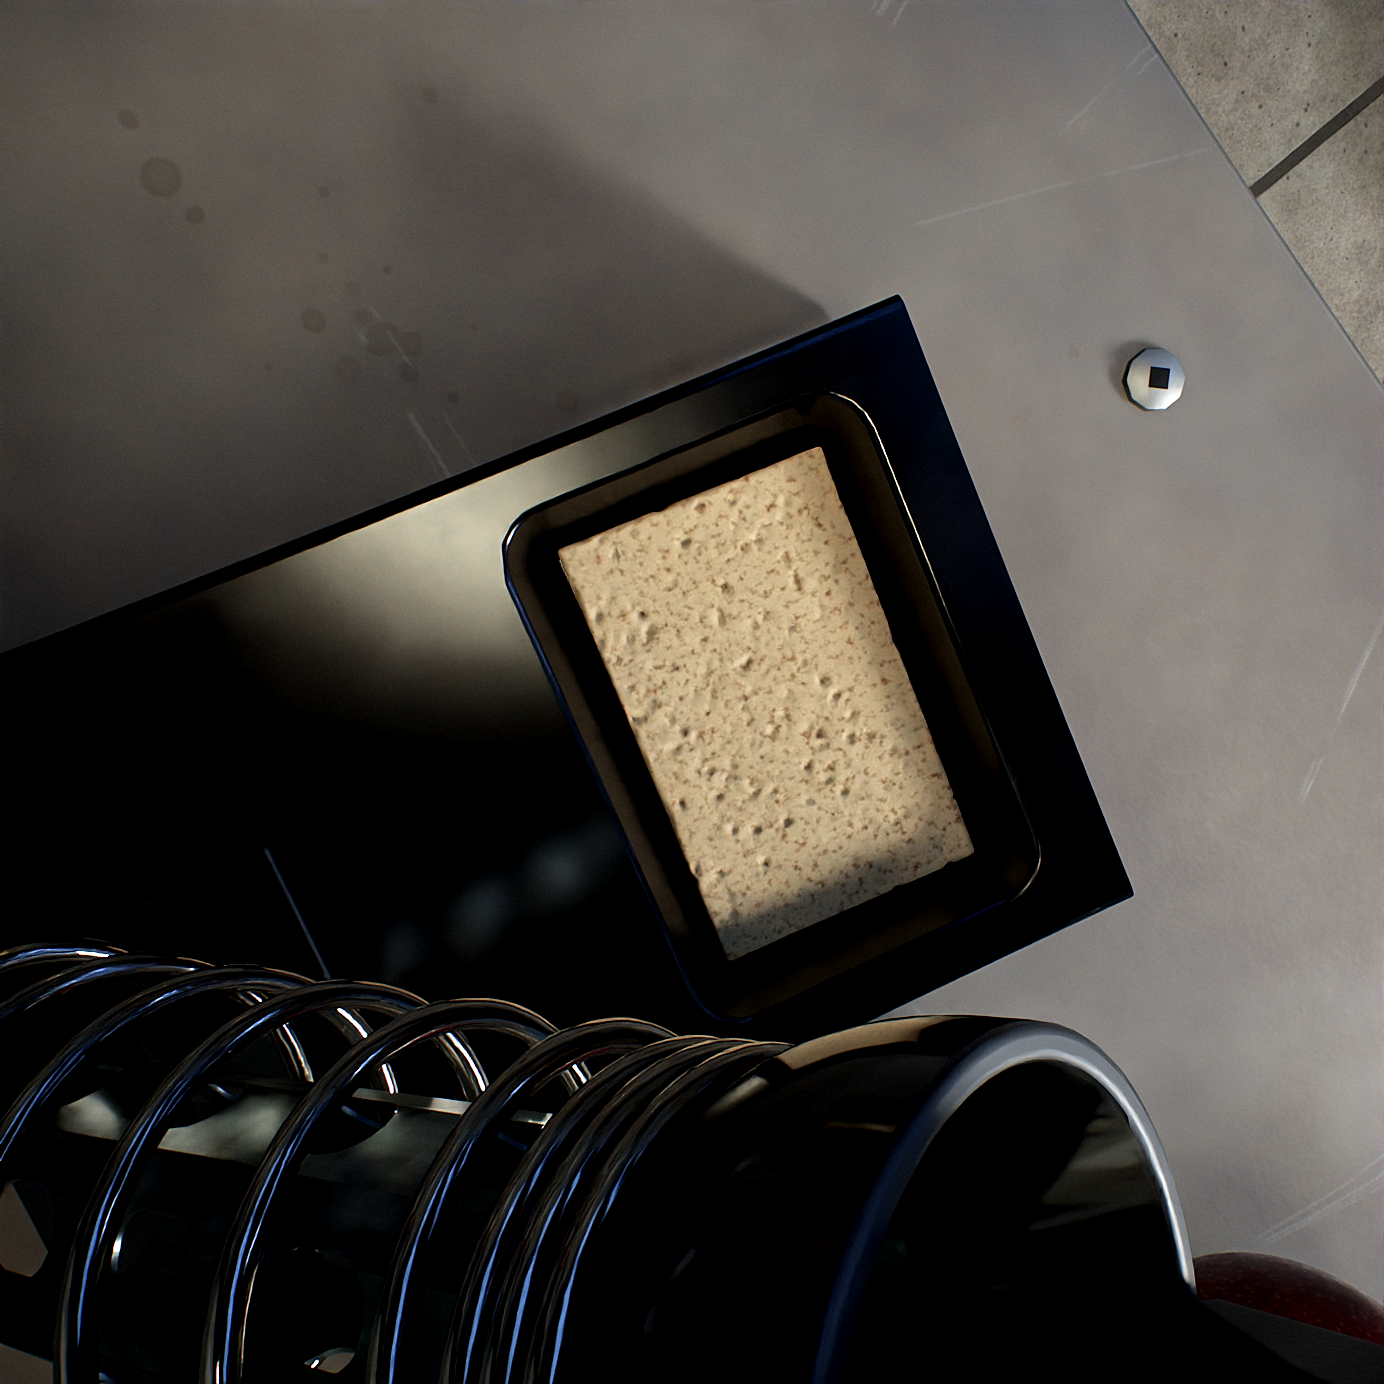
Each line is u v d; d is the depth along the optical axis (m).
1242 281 0.216
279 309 0.193
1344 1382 0.071
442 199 0.195
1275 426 0.219
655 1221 0.070
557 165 0.198
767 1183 0.067
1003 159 0.208
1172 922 0.224
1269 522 0.220
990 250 0.209
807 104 0.202
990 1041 0.073
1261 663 0.222
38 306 0.189
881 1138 0.066
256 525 0.195
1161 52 1.128
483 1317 0.075
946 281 0.208
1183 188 0.213
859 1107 0.068
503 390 0.199
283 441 0.195
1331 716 0.225
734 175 0.202
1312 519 0.221
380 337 0.196
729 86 0.200
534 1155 0.080
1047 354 0.212
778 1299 0.062
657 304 0.202
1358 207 1.167
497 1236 0.077
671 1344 0.064
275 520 0.196
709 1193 0.068
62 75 0.187
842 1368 0.060
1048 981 0.221
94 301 0.190
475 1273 0.076
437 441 0.198
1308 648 0.223
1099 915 0.222
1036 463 0.213
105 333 0.190
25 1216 0.199
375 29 0.192
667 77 0.199
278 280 0.193
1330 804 0.226
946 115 0.206
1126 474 0.216
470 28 0.194
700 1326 0.063
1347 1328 0.188
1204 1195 0.229
